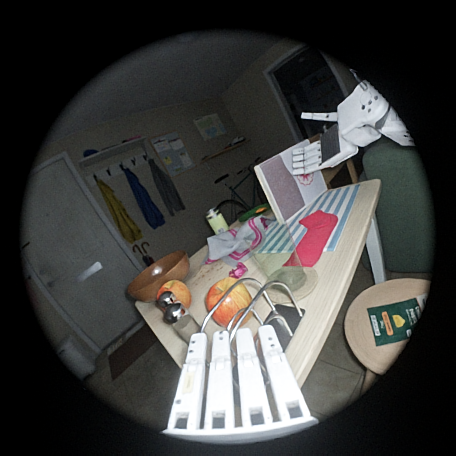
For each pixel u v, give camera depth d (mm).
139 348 1595
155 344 1555
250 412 87
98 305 1869
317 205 564
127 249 2094
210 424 78
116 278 2007
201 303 408
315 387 712
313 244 382
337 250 333
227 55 1957
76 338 1695
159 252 2331
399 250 766
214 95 2965
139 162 2221
